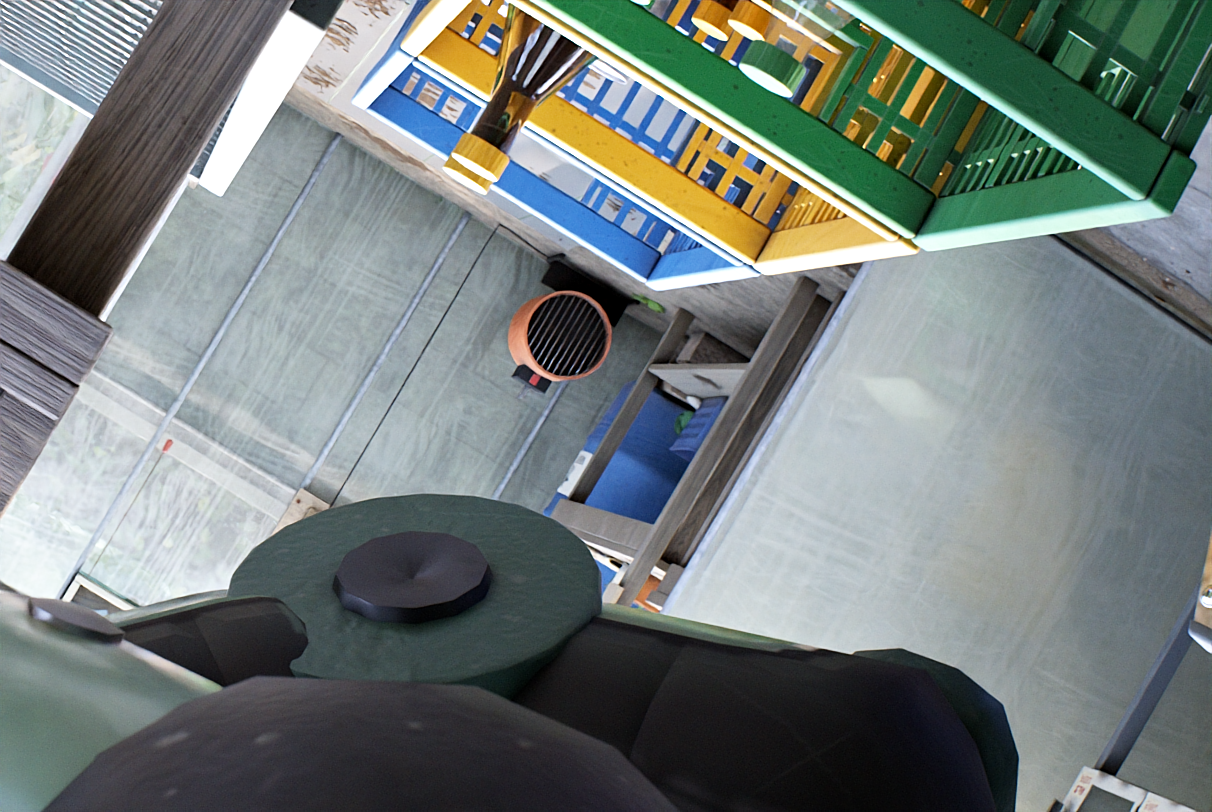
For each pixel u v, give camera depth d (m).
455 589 0.094
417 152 8.512
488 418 9.260
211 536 9.501
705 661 0.090
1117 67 1.395
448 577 0.094
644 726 0.089
